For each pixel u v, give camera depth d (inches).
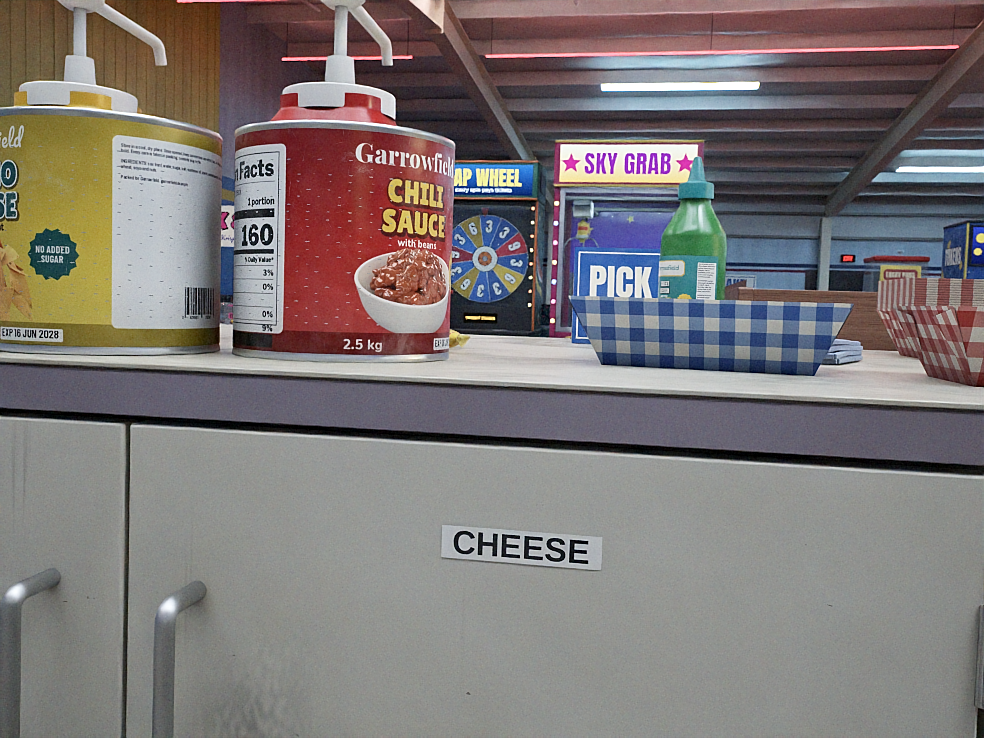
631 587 19.62
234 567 21.24
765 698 19.24
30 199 22.89
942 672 18.59
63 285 22.95
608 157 192.00
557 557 19.86
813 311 23.53
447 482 20.23
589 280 40.15
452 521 20.25
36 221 22.89
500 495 20.03
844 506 18.76
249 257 24.18
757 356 24.53
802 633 19.04
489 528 20.10
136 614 21.75
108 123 22.94
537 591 19.99
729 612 19.28
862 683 18.88
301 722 21.15
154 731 20.03
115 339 23.34
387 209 23.61
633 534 19.55
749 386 20.30
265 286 23.80
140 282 23.55
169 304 24.12
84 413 22.60
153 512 21.54
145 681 21.80
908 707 18.74
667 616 19.52
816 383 21.78
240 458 21.07
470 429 20.03
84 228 22.93
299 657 21.07
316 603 20.93
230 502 21.18
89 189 22.90
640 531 19.52
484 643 20.27
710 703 19.45
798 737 19.16
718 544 19.25
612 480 19.57
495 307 211.57
